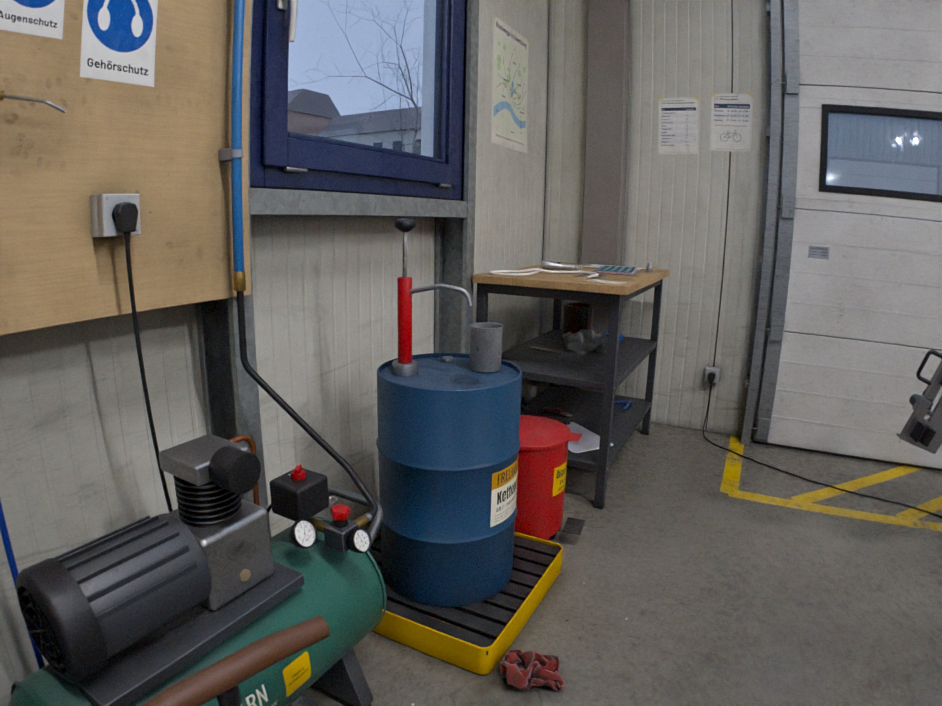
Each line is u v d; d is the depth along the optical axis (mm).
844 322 2486
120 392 1139
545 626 1480
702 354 2924
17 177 757
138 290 987
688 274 2888
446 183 1982
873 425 2485
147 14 899
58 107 757
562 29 2950
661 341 3017
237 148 1082
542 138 3067
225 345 1349
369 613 1135
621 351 2576
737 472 2450
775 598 1549
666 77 2749
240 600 911
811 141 2413
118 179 918
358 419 1911
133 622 716
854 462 2510
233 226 1114
